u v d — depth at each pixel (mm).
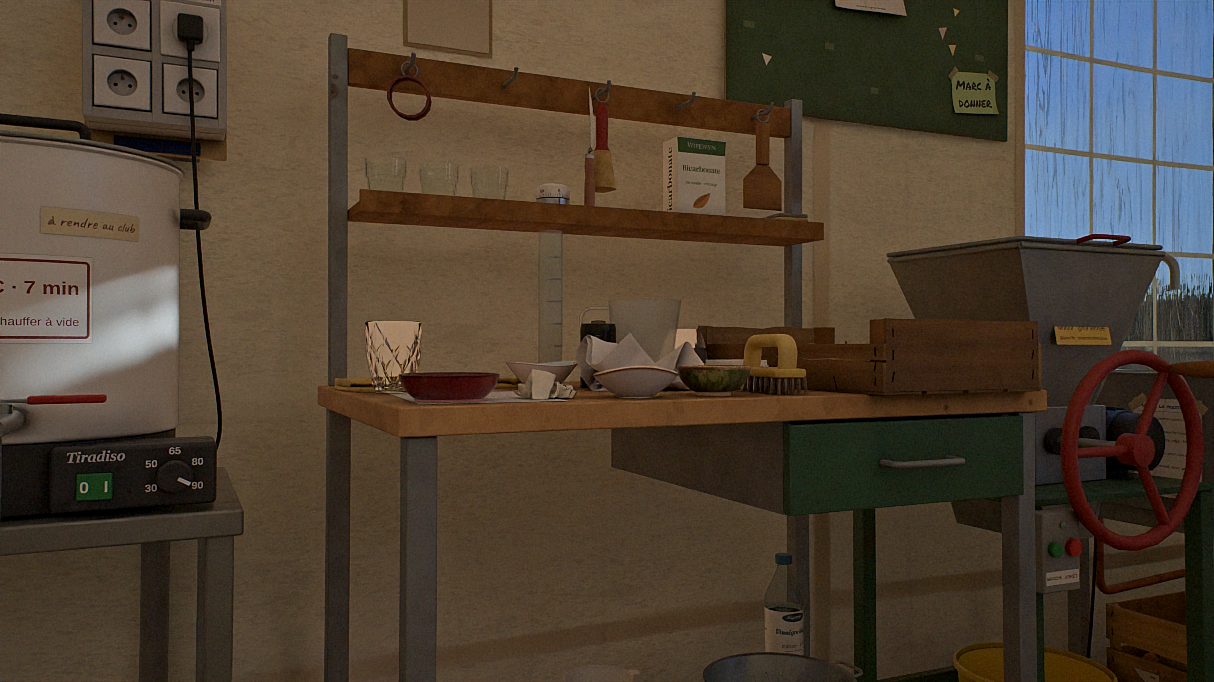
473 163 1815
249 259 1638
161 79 1432
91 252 1094
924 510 2312
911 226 2302
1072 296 1760
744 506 2086
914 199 2306
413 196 1495
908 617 2288
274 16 1659
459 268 1800
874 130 2253
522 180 1858
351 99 1715
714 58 2061
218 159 1551
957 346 1312
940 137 2343
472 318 1810
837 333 2202
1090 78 2583
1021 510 1422
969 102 2354
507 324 1840
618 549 1943
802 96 2133
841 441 1255
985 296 1790
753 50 2076
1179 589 2723
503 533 1831
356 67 1566
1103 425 1851
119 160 1123
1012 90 2451
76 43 1532
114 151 1113
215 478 1116
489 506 1820
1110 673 1866
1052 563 1571
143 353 1153
